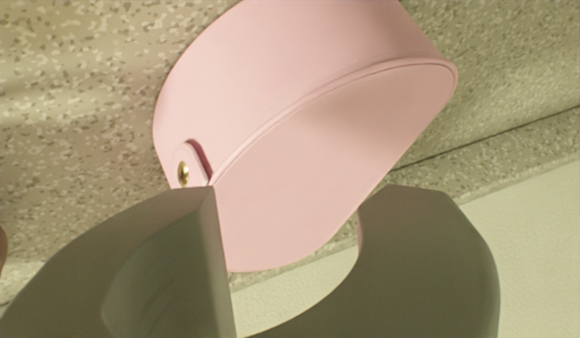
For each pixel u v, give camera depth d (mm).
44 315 90
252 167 210
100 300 93
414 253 101
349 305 87
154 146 271
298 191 242
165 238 119
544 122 449
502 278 387
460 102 370
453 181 407
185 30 221
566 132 445
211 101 212
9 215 266
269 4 214
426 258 99
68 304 93
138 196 299
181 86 226
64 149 246
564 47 370
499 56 343
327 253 374
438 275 93
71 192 272
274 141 202
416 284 91
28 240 289
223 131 206
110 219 128
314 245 301
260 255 281
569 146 437
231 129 203
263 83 201
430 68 207
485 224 410
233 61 210
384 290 90
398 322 83
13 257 295
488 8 297
